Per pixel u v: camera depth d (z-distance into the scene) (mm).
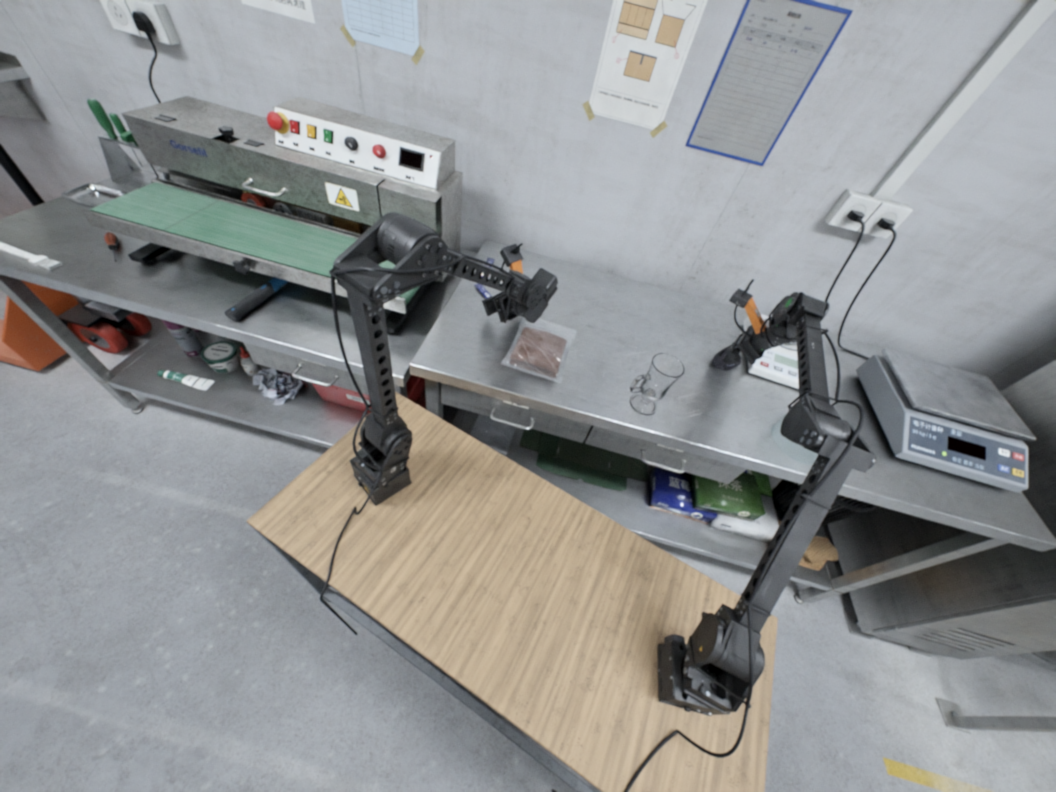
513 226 1379
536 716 661
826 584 1401
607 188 1223
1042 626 1112
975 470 981
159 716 1060
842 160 1050
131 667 1112
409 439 781
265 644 1190
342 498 839
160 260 1119
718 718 702
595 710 679
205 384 1499
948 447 990
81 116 1436
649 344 1150
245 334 1002
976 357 1368
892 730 1323
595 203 1263
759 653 611
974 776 1281
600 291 1287
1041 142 949
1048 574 1023
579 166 1195
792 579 1410
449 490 891
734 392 1077
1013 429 992
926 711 1377
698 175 1145
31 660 1090
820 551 1435
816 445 589
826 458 590
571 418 965
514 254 949
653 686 716
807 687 1361
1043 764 1337
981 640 1263
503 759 1115
